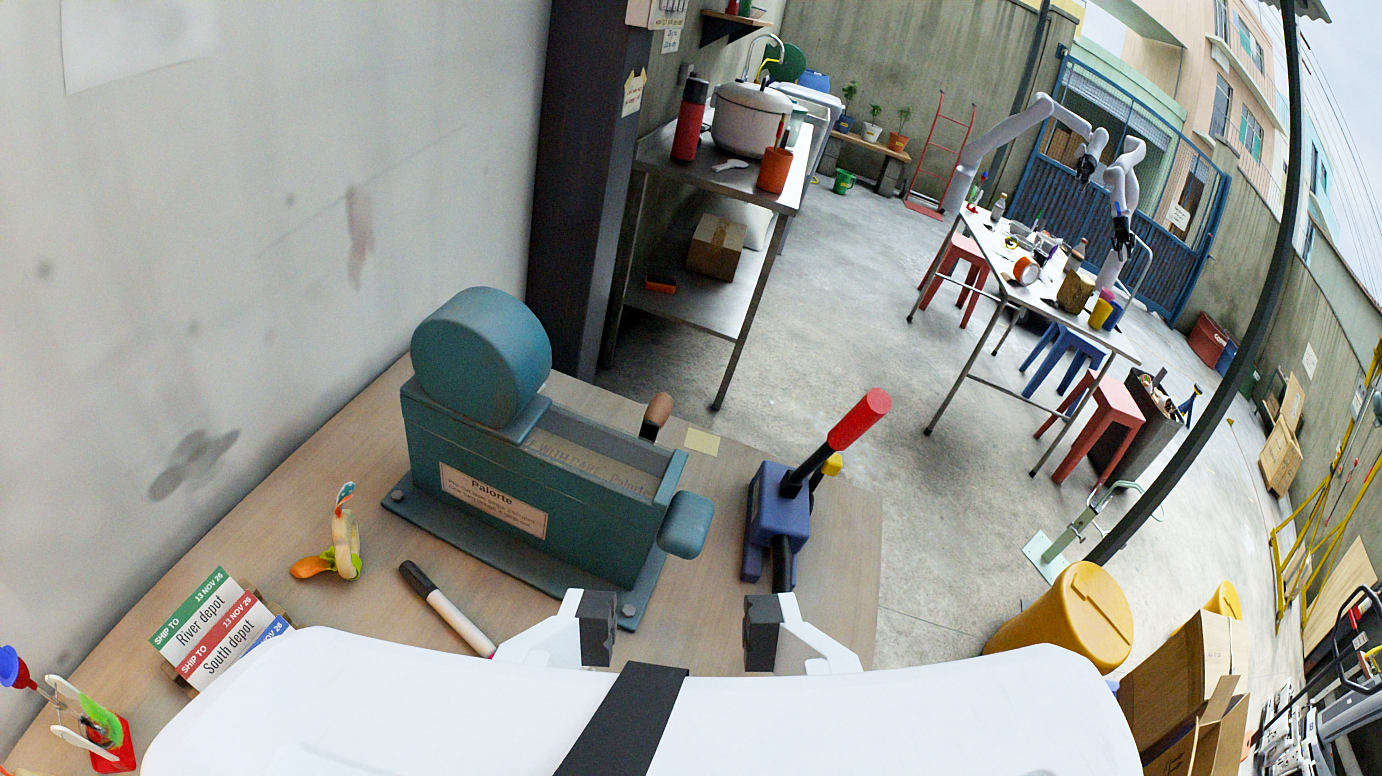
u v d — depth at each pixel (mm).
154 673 379
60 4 211
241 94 406
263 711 86
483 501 559
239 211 457
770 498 595
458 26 645
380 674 103
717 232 2106
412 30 573
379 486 615
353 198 603
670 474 469
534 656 121
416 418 530
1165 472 864
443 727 89
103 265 338
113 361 372
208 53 354
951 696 78
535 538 556
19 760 219
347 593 501
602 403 778
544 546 557
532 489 509
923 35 4028
